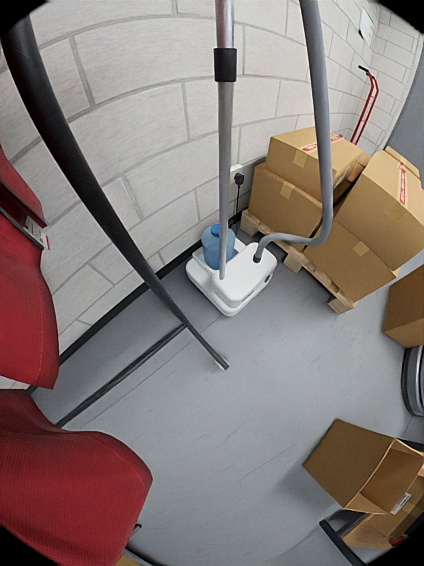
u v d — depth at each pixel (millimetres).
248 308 904
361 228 504
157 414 693
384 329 781
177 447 621
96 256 575
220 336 850
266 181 734
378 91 601
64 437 51
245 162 768
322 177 277
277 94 514
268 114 593
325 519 300
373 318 832
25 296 79
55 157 95
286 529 316
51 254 424
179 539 309
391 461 306
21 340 60
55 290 513
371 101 812
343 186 675
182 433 654
